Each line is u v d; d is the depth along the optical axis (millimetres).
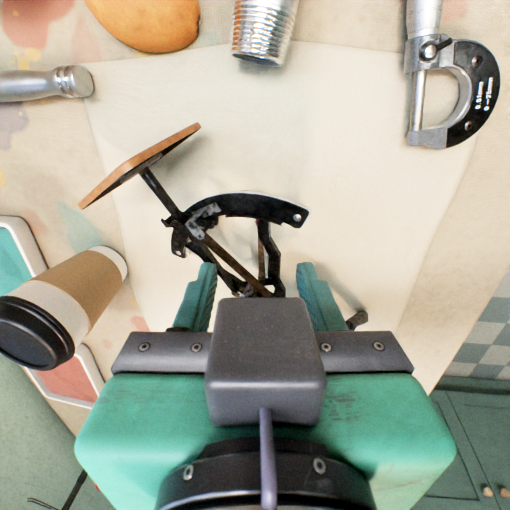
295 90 159
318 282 158
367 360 92
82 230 243
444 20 130
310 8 138
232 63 157
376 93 153
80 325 184
